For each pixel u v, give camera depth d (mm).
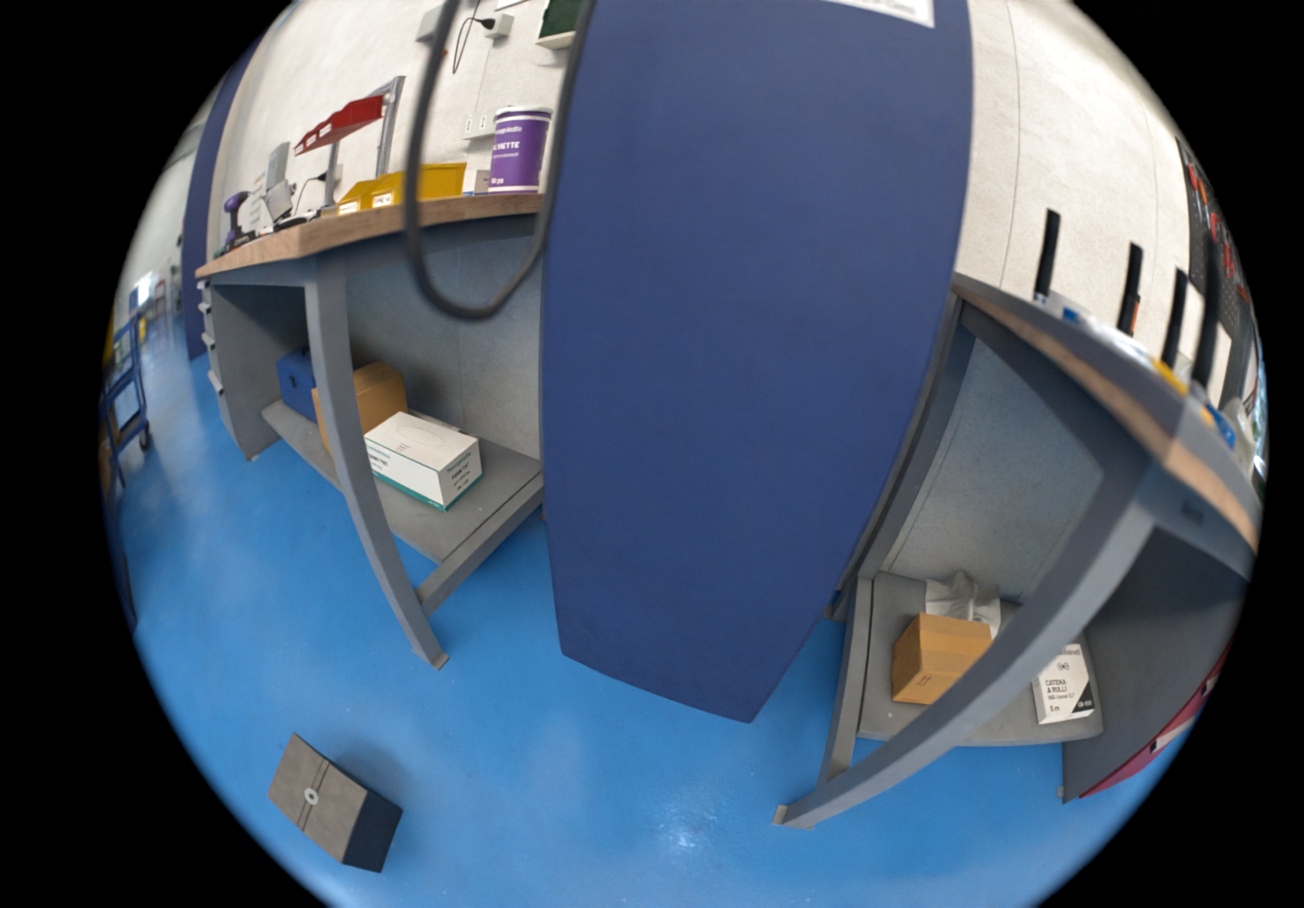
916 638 691
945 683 610
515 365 1207
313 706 530
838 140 324
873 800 597
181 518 687
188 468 902
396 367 1422
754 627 633
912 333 386
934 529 989
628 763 681
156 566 433
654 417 529
